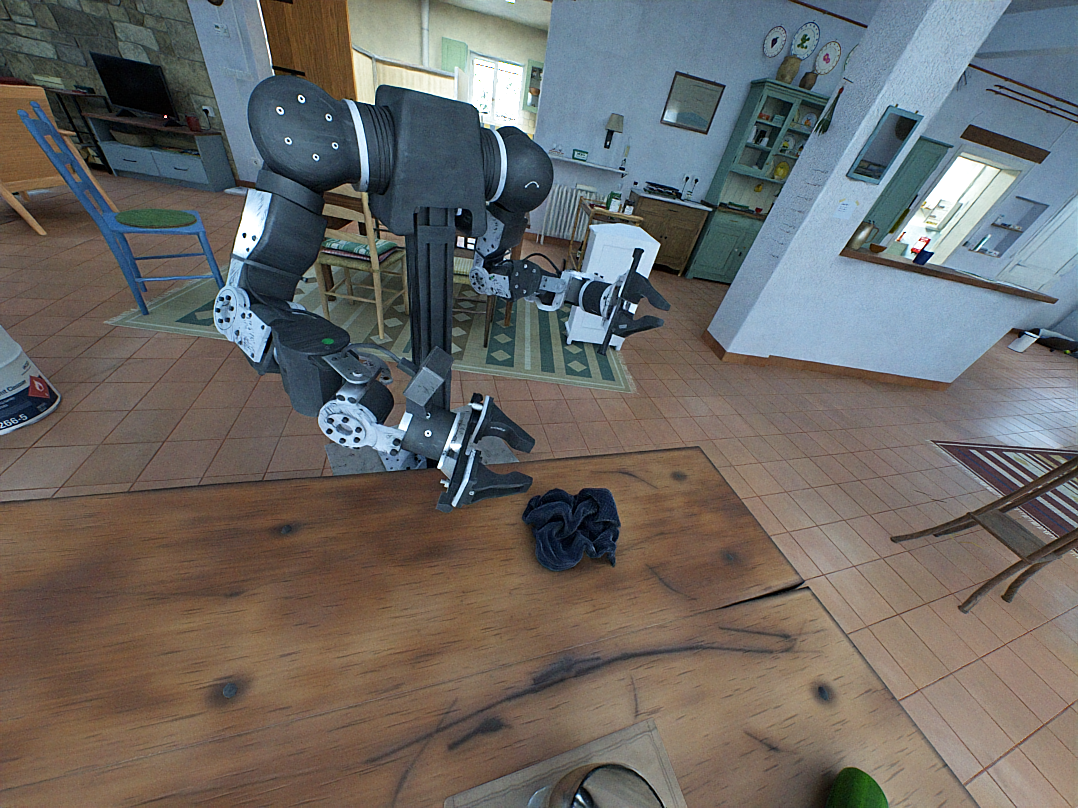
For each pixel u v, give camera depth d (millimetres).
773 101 3898
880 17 1840
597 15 3421
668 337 3044
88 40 3327
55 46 3345
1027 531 1412
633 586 460
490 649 376
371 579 408
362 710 320
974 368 4049
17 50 3338
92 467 1215
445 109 420
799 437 2205
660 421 2061
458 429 370
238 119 3784
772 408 2425
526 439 419
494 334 2501
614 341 2613
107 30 3294
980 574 1592
